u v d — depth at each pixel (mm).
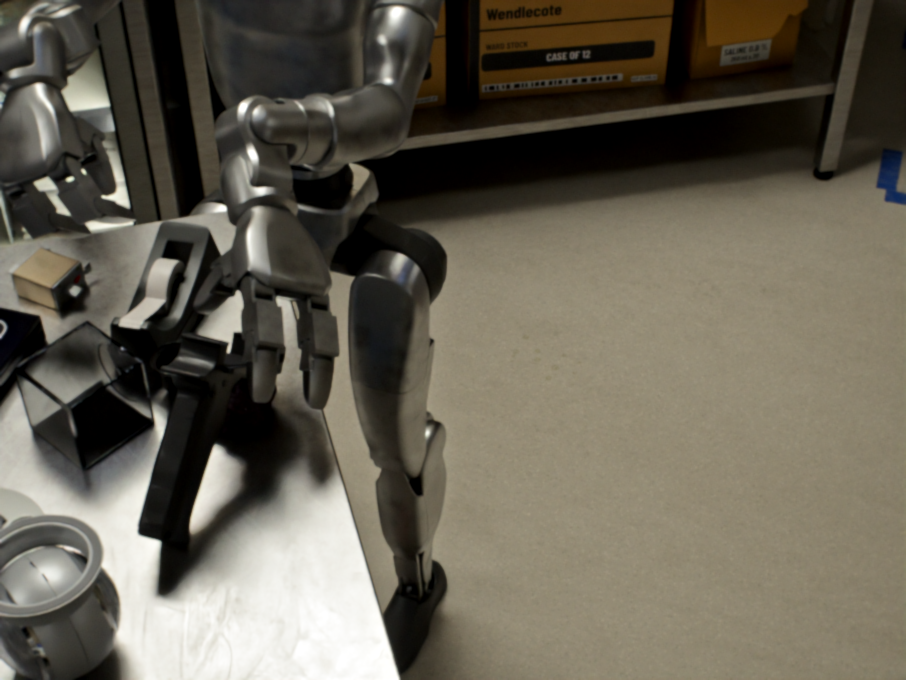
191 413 1166
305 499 1242
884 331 2652
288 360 1364
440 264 1749
